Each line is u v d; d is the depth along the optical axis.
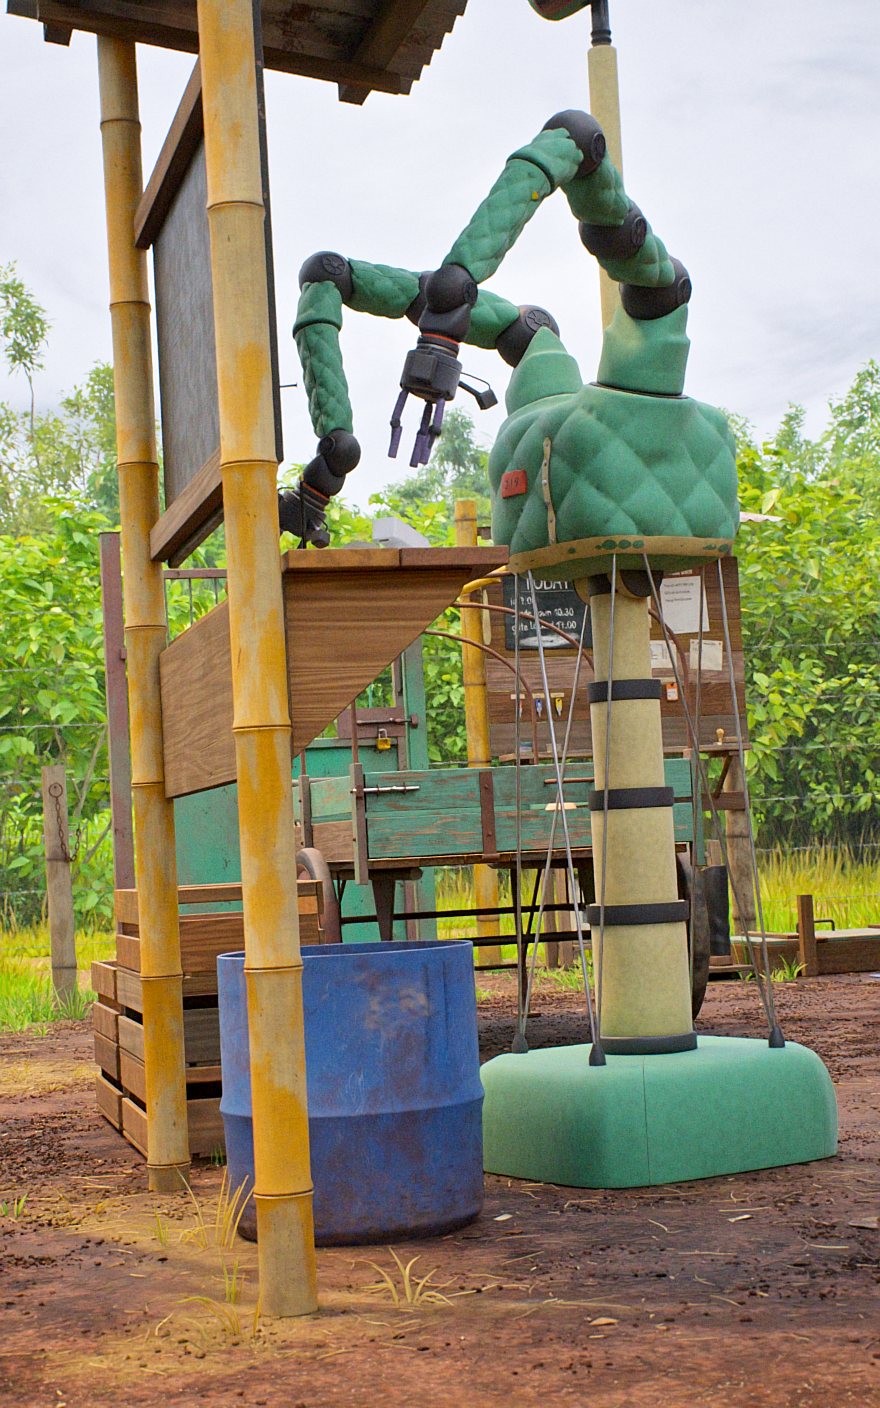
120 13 3.854
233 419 2.703
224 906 9.385
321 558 2.724
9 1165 4.093
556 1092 3.515
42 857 18.652
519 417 3.787
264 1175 2.649
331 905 5.672
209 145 2.736
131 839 9.282
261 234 2.735
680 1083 3.491
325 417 3.703
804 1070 3.637
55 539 18.458
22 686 18.470
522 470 3.709
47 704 17.988
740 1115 3.534
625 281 3.550
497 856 5.580
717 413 3.719
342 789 5.775
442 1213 3.102
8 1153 4.285
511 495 3.732
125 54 3.803
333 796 5.889
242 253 2.713
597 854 3.726
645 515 3.598
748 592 21.072
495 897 9.473
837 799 19.187
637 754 3.705
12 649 19.471
